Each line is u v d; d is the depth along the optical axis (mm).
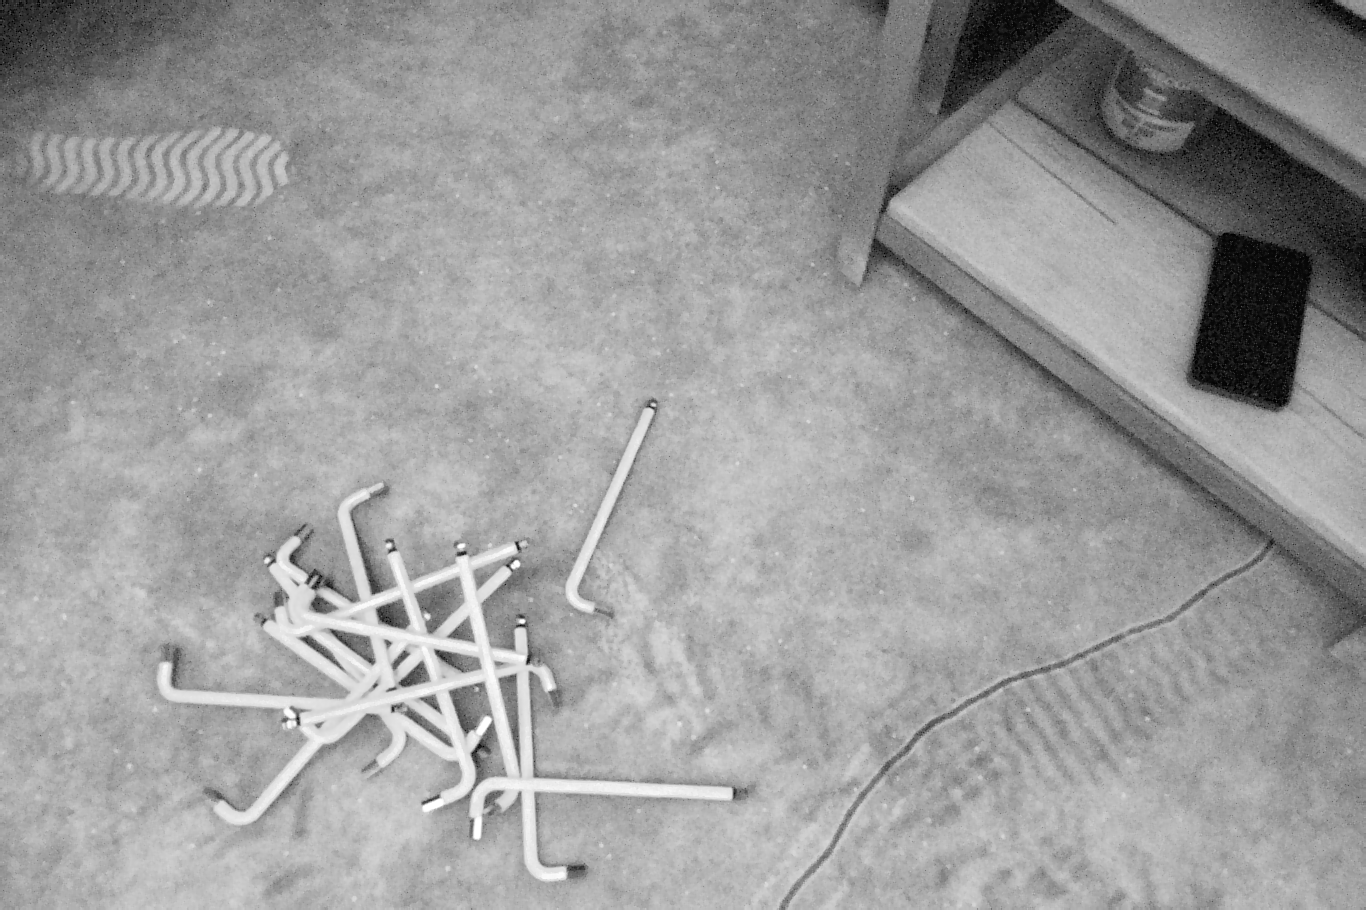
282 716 953
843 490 1045
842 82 1250
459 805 924
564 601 997
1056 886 906
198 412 1070
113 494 1034
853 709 961
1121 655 984
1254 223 1026
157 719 951
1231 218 1028
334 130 1212
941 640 987
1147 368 962
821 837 918
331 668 950
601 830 918
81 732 946
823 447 1063
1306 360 968
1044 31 1283
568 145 1209
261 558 1010
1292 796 938
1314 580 1016
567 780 918
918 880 906
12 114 1214
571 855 910
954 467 1056
